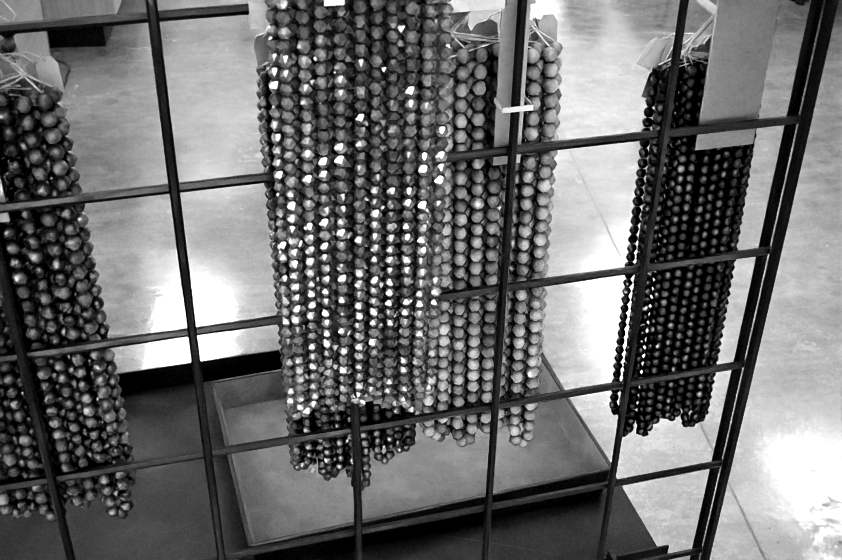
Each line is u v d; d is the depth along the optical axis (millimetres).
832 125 3048
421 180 450
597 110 3104
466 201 532
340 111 420
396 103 426
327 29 408
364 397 509
